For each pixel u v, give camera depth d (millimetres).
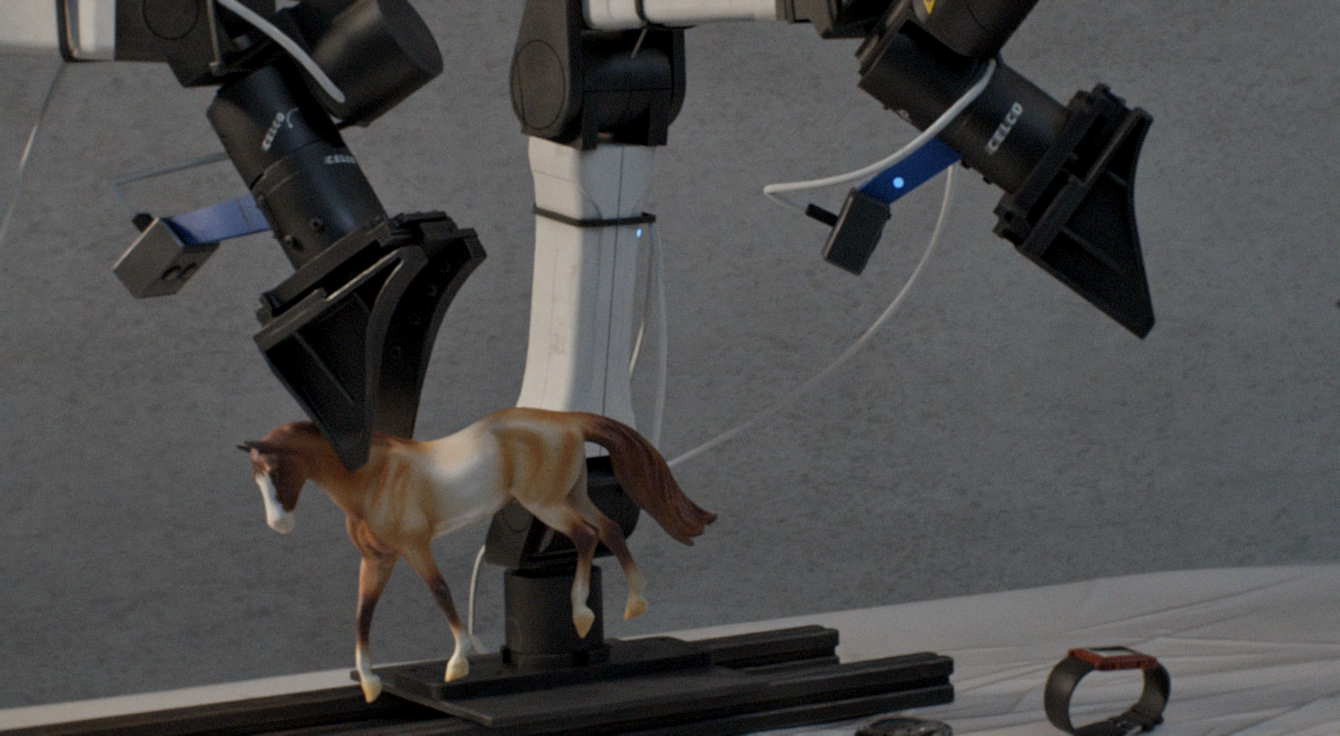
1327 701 2232
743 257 2896
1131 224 1857
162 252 1844
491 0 2770
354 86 1794
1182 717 2207
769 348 2914
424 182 2754
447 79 2757
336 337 1798
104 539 2650
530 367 2164
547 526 2150
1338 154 3185
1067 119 1880
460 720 2107
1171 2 3084
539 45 2094
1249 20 3126
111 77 2625
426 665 2203
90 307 2631
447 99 2758
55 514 2630
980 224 3005
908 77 1870
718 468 2900
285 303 1802
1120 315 1871
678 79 2125
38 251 2608
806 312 2929
